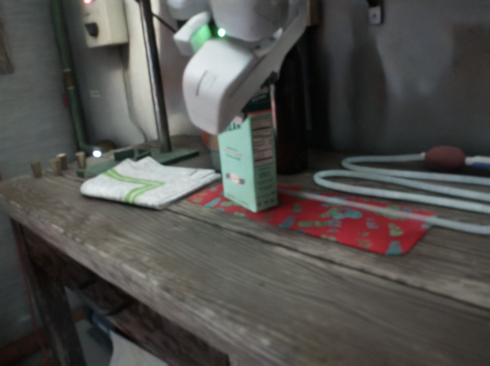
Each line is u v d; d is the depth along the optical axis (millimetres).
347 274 374
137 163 781
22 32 1391
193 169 739
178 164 834
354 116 781
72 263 659
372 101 746
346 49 752
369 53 723
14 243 1477
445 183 577
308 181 647
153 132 1279
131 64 1258
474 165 574
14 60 1386
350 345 284
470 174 603
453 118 654
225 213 551
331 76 791
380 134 754
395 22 674
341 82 779
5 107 1389
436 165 619
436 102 666
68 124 1569
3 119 1390
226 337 332
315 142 863
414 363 260
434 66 651
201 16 430
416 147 713
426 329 290
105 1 1148
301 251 430
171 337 481
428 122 685
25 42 1404
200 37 421
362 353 275
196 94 386
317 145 862
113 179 701
